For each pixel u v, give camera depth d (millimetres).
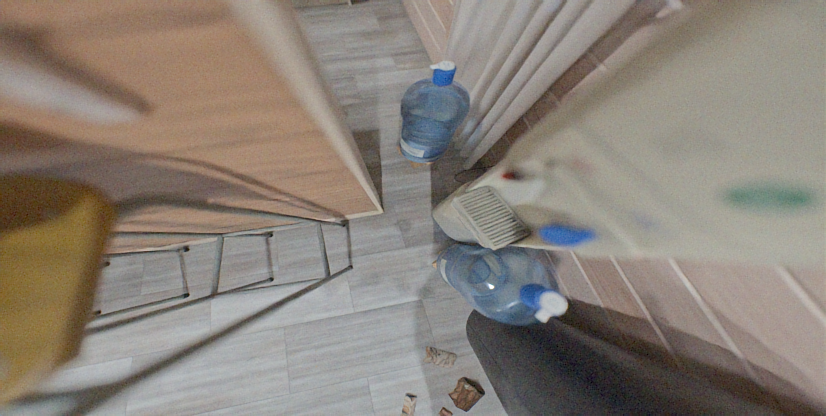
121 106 131
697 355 409
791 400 314
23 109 134
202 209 270
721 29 98
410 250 876
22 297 143
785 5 83
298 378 720
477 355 638
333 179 377
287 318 783
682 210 146
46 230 160
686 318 410
